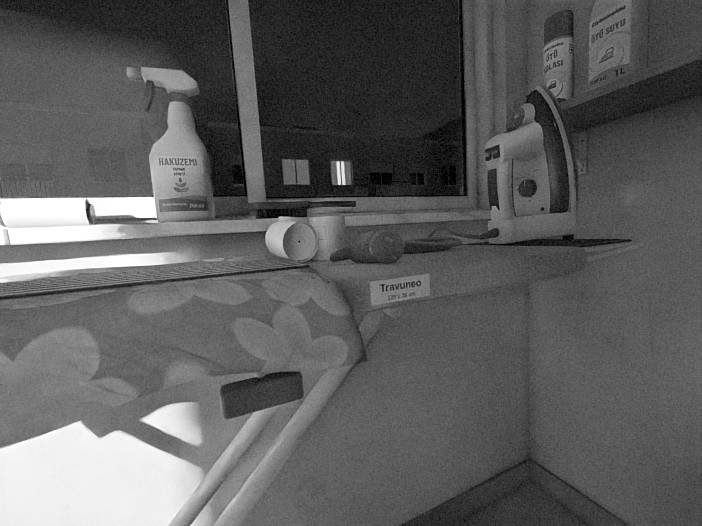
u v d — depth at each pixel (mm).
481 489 1028
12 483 543
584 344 925
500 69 974
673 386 750
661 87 609
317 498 791
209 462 676
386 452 870
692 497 739
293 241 409
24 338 163
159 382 179
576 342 945
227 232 591
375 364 835
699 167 674
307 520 783
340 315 223
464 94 1022
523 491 1090
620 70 653
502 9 947
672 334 742
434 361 919
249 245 680
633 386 824
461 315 951
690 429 730
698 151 673
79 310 176
